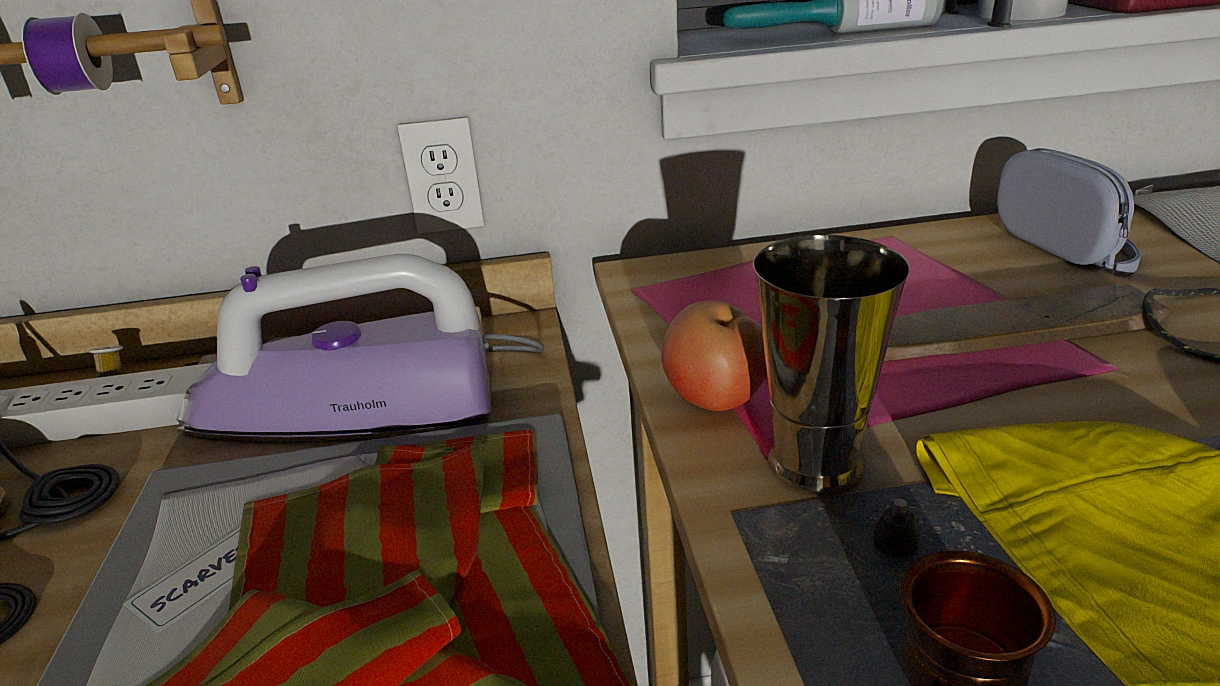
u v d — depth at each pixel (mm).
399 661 467
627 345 733
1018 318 702
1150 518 495
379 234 872
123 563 585
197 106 786
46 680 500
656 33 820
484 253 900
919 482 548
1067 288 773
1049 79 892
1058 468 526
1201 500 504
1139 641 424
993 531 501
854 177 925
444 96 817
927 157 927
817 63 828
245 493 644
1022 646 411
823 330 470
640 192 894
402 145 828
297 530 597
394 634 477
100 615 543
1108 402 612
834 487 537
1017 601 409
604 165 874
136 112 780
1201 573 458
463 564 537
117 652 514
